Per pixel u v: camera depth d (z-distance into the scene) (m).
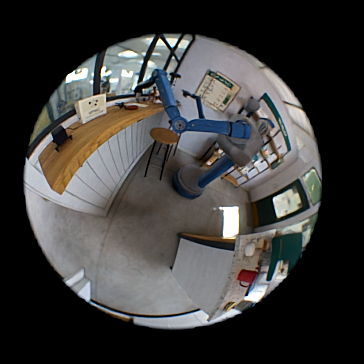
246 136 0.337
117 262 0.505
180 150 1.924
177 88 0.779
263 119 0.267
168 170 1.474
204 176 1.082
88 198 0.413
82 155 0.113
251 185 2.152
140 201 1.038
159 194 1.190
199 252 0.484
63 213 0.394
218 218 1.338
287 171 0.826
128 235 0.760
